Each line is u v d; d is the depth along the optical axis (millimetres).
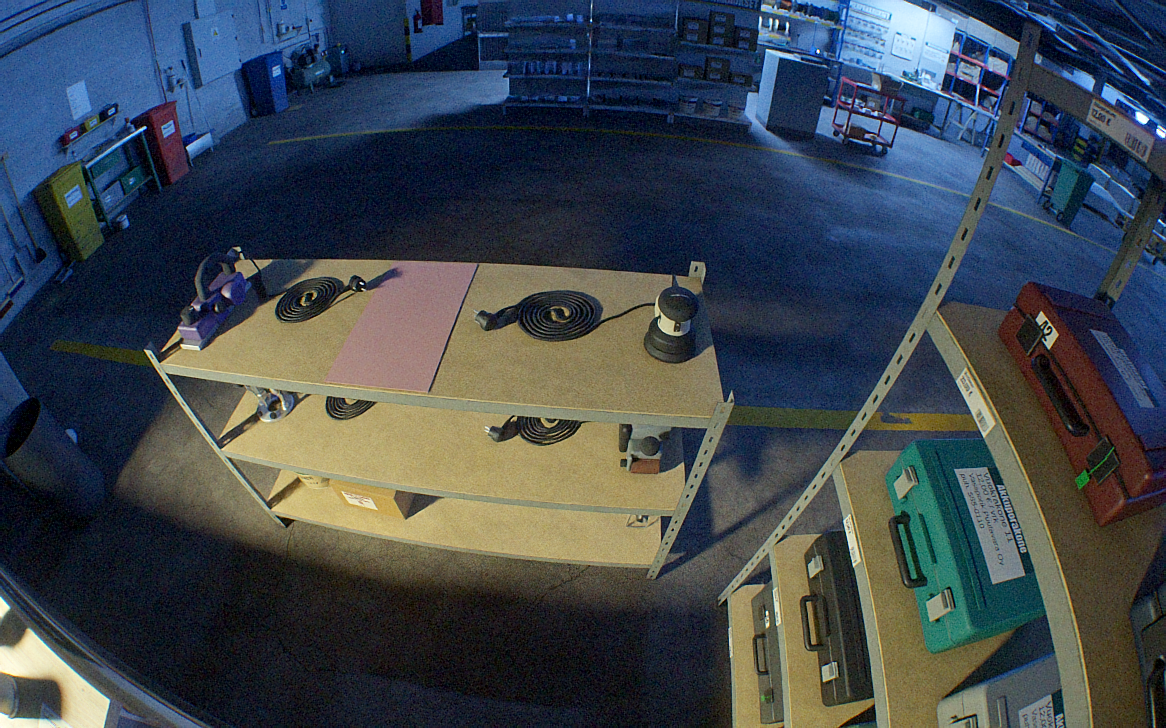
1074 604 260
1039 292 470
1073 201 4629
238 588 1450
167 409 2050
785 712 851
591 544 1570
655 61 5194
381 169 4210
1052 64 15454
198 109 5114
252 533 1632
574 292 1251
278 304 1194
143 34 3562
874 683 578
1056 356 430
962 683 515
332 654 1336
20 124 2188
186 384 2190
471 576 1610
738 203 3802
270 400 1445
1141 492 255
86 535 1428
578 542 1575
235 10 5133
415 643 1408
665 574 1634
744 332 2611
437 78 7213
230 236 3380
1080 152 12148
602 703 1291
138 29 3440
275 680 1222
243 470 1845
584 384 1022
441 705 1258
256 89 6022
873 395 773
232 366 1023
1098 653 209
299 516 1568
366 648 1372
